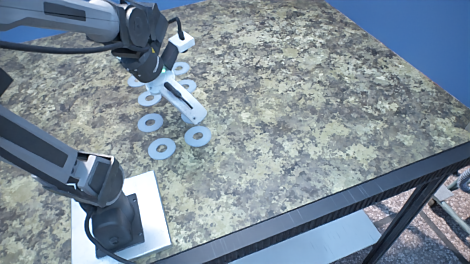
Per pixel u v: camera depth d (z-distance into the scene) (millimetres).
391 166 590
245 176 597
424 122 661
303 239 1162
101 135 696
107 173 415
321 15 1000
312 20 981
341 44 880
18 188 611
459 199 1477
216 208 554
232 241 514
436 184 782
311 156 619
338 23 959
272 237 526
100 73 859
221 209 552
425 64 754
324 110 704
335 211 542
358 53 845
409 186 596
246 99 746
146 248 497
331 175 586
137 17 449
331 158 612
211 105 740
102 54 925
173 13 1074
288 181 583
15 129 291
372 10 868
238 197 567
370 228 1173
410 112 683
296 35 927
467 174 1164
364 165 596
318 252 1125
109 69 869
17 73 886
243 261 1121
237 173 603
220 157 632
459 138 625
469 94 669
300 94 746
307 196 559
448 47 683
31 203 586
